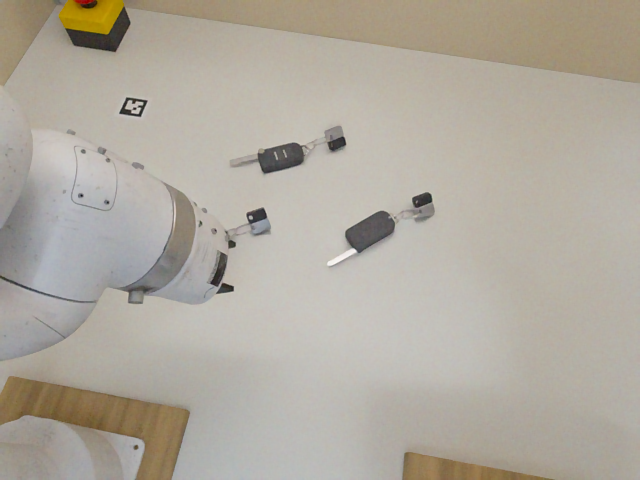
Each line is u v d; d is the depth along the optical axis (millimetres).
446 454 472
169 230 284
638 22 635
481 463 469
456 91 697
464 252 576
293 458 466
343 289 549
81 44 708
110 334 516
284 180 616
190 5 735
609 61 694
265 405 488
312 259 565
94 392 476
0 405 466
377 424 483
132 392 489
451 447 475
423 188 617
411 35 714
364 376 504
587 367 517
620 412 496
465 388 502
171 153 630
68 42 718
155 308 531
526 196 616
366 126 661
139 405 471
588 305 550
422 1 662
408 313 538
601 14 634
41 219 226
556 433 484
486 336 529
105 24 671
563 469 469
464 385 503
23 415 463
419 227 590
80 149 241
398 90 695
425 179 624
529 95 699
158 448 453
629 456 477
